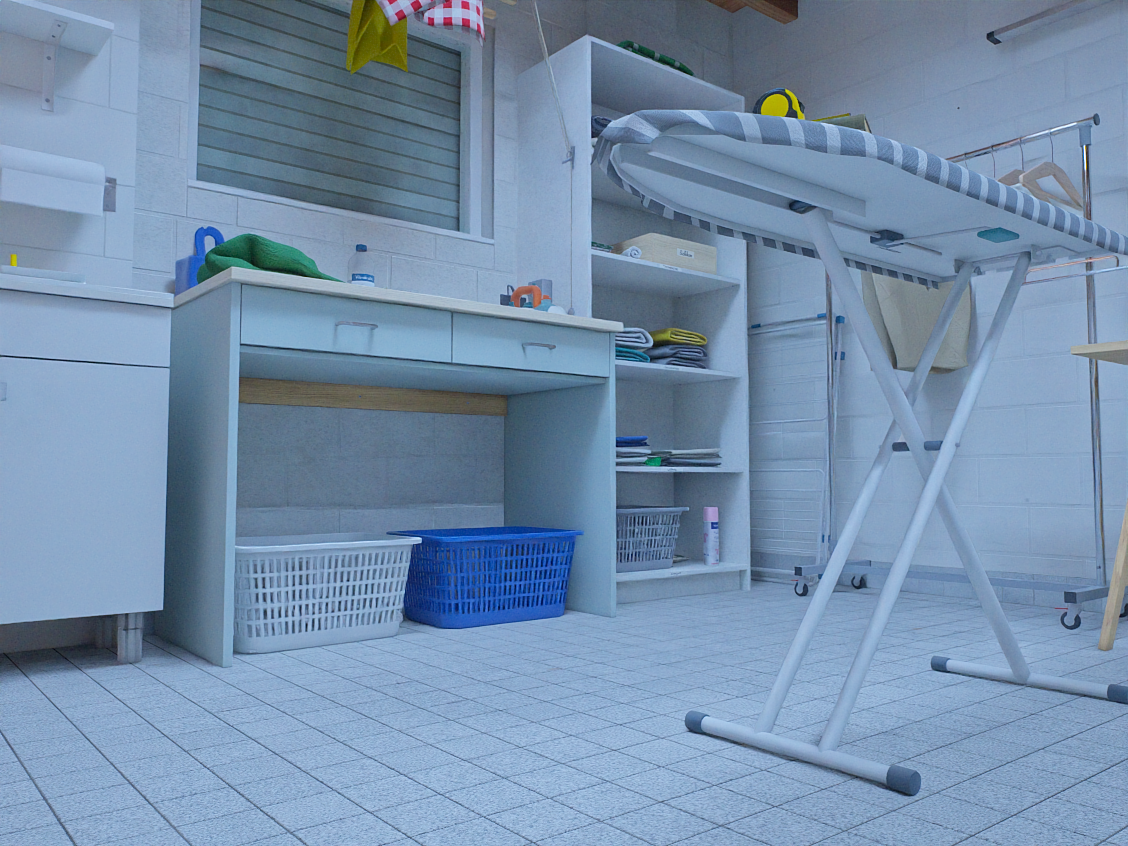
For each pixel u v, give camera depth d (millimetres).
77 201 2239
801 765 1340
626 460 3135
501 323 2548
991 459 3132
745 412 3451
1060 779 1277
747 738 1422
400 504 2959
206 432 2177
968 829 1096
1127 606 2735
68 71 2351
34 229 2285
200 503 2192
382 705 1694
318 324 2207
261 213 2715
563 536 2746
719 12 4081
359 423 2881
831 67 3707
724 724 1466
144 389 2075
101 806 1175
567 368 2690
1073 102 2969
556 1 3482
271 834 1082
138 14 2466
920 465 1645
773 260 3900
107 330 2033
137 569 2048
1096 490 2649
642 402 3643
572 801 1191
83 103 2370
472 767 1331
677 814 1145
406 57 2872
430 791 1230
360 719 1600
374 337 2299
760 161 1323
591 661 2104
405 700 1732
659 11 3837
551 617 2740
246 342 2094
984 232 1533
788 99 1344
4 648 2201
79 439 1987
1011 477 3076
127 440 2048
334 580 2803
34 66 2302
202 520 2175
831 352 3382
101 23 2239
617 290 3587
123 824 1114
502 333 2549
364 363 2319
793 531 3557
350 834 1082
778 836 1075
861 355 3546
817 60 3764
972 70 3239
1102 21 2908
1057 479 2961
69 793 1223
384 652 2207
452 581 2528
